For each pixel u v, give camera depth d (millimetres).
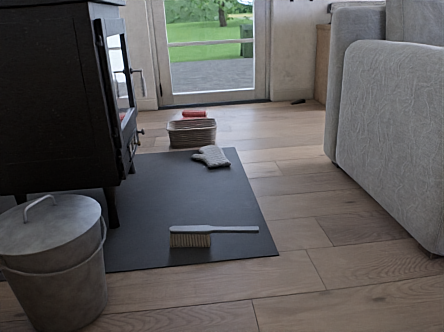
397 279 992
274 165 1785
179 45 2920
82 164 1184
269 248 1148
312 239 1191
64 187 1215
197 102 3117
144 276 1057
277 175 1673
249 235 1220
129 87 1532
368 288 967
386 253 1103
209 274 1052
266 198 1468
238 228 1148
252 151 1984
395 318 863
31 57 1032
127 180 1689
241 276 1038
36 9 985
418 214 1031
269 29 2936
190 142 2068
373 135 1260
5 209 1472
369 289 963
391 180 1166
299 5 2790
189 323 886
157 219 1346
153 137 2303
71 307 835
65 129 1131
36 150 1148
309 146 2014
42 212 838
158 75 2991
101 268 902
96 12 1087
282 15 2808
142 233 1263
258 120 2560
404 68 1039
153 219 1348
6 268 730
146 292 994
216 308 928
